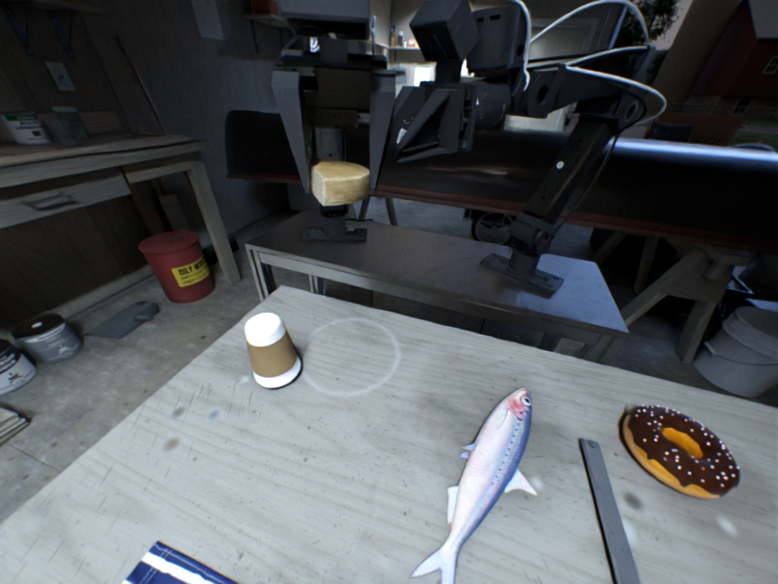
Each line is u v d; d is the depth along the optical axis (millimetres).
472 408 395
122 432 349
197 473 316
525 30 362
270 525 282
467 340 503
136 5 1630
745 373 1363
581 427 379
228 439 347
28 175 961
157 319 1688
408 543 275
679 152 1263
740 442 372
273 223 2898
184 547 266
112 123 1629
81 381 1329
